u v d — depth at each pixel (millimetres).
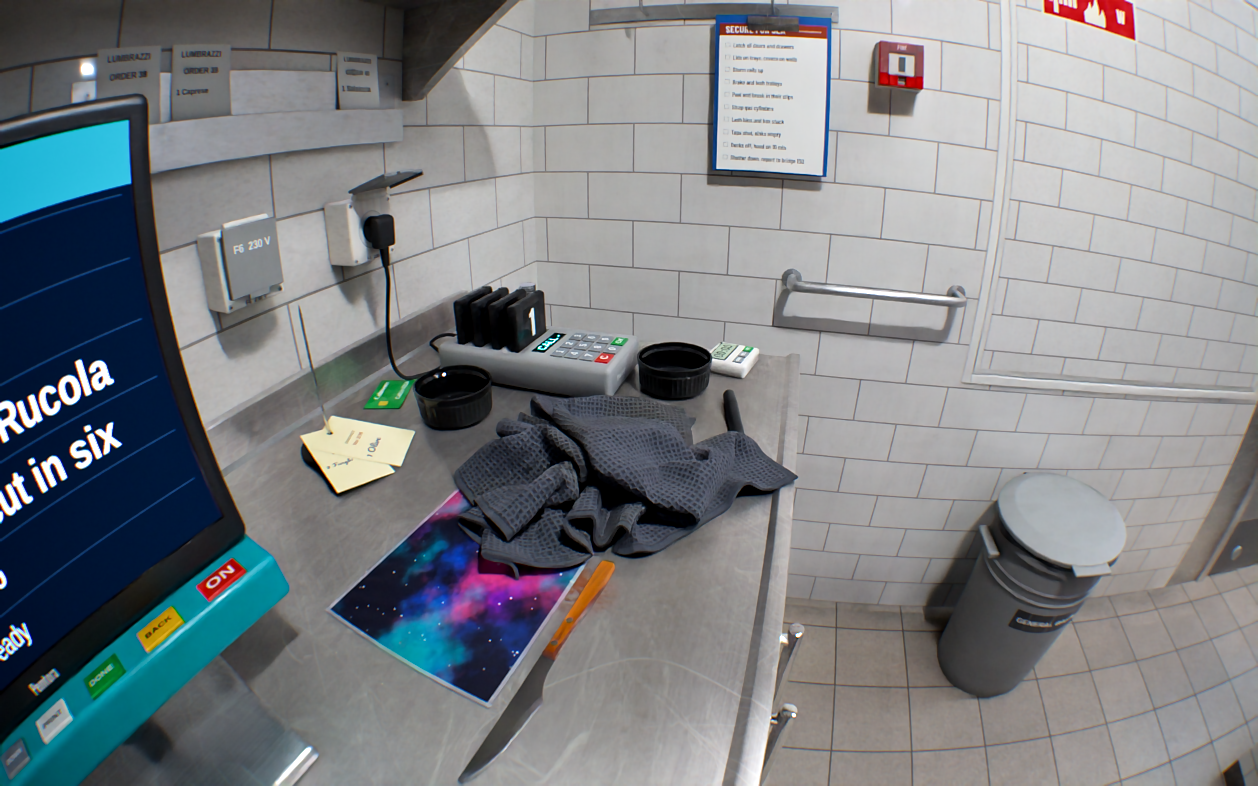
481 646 288
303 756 161
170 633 137
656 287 1134
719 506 449
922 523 1154
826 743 857
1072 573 709
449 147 815
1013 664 827
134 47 246
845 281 1028
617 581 362
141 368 159
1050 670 898
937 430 1072
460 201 871
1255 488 821
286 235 510
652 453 471
